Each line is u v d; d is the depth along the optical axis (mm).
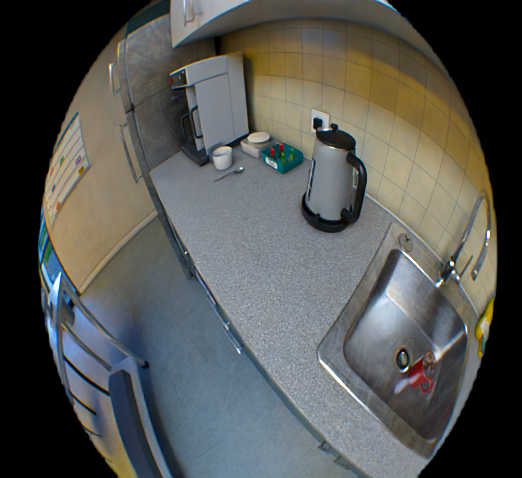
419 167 427
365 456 232
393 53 288
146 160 888
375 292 625
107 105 1028
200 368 1197
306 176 737
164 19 444
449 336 388
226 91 726
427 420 288
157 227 2054
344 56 433
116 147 1377
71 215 1131
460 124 195
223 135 841
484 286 246
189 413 1010
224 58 622
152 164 921
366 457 229
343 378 336
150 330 1348
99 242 1623
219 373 1180
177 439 888
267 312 438
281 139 891
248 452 879
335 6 229
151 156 893
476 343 235
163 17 426
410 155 438
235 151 905
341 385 331
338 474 722
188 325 1382
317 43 470
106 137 1214
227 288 479
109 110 1084
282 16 446
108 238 1722
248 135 946
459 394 185
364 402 299
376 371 474
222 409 1042
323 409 310
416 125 368
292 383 347
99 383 979
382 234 548
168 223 1193
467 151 213
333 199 503
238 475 779
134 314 1426
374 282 455
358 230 562
